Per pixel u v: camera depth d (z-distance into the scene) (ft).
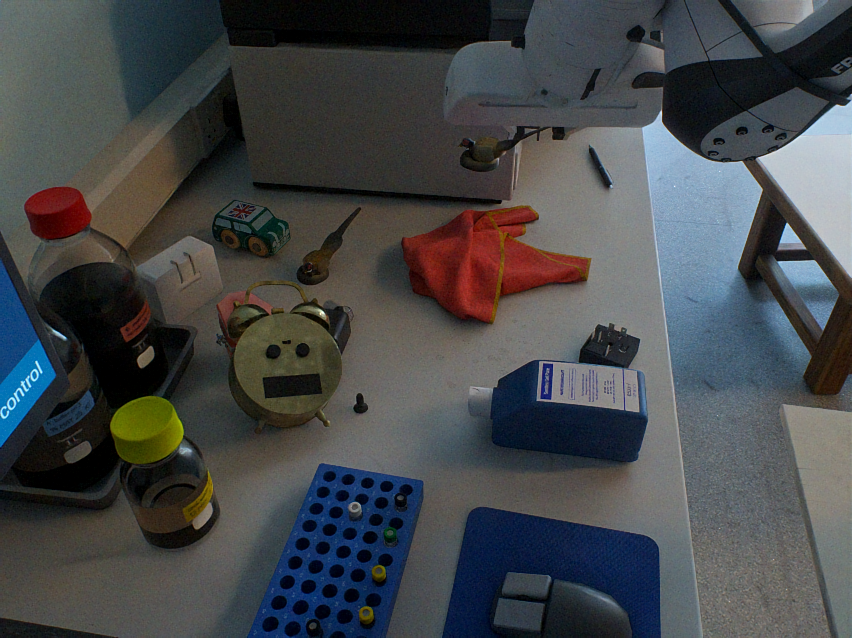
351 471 2.286
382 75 3.236
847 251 5.836
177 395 2.655
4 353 1.450
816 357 6.522
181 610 2.030
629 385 2.327
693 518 5.667
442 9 3.010
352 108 3.362
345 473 2.280
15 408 1.497
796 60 1.427
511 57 2.099
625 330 2.734
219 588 2.078
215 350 2.833
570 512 2.244
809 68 1.425
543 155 3.956
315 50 3.217
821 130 10.490
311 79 3.305
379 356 2.789
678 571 2.088
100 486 2.346
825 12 1.382
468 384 2.666
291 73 3.303
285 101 3.397
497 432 2.390
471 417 2.545
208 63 4.001
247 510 2.275
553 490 2.307
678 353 7.065
